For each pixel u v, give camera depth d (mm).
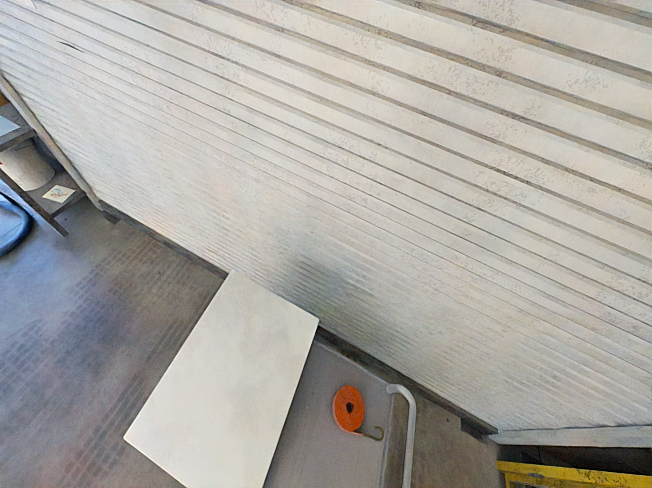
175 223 1643
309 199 905
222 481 492
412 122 575
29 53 1090
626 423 936
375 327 1338
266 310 699
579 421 1066
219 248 1588
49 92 1240
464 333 1031
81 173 1826
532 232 631
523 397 1139
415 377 1563
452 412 1586
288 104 701
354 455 746
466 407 1510
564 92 437
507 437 1422
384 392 855
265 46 611
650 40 359
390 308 1163
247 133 826
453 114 527
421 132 580
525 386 1073
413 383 1576
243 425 547
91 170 1688
